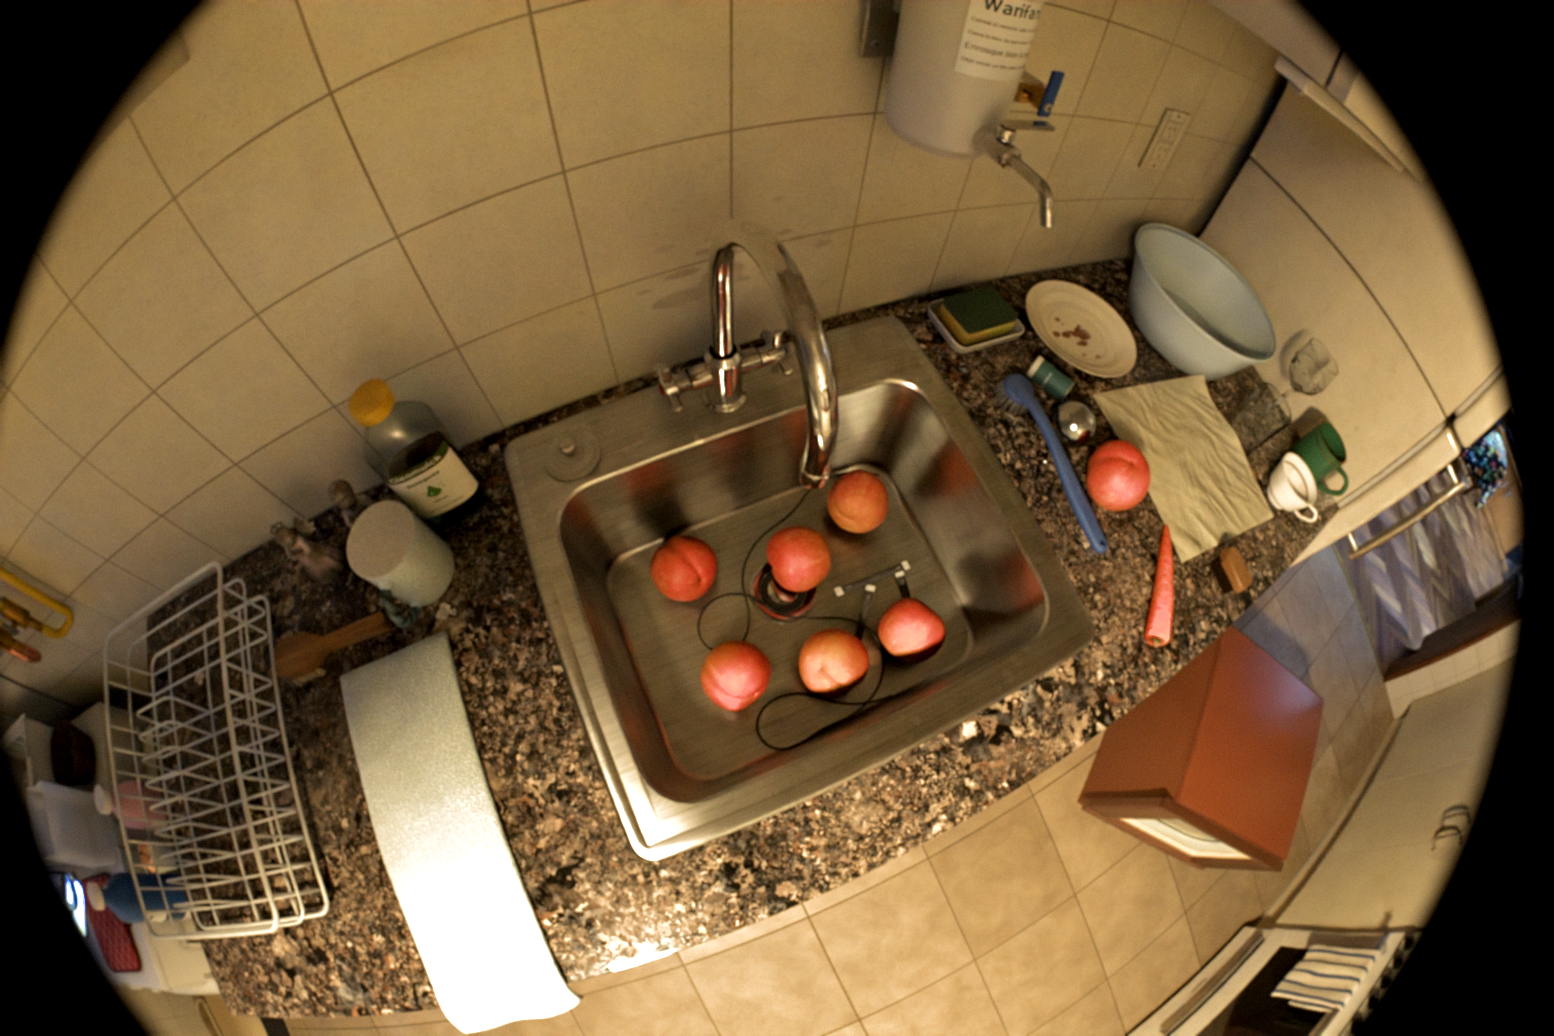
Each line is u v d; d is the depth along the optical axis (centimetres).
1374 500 58.9
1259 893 113.9
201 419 39.0
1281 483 60.2
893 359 69.6
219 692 51.1
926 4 26.8
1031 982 111.9
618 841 48.7
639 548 78.8
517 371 58.3
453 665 53.9
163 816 45.8
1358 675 140.4
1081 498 60.9
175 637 53.2
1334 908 77.8
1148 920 115.8
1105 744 133.2
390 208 34.8
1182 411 69.3
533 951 43.4
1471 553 165.7
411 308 44.4
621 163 41.4
